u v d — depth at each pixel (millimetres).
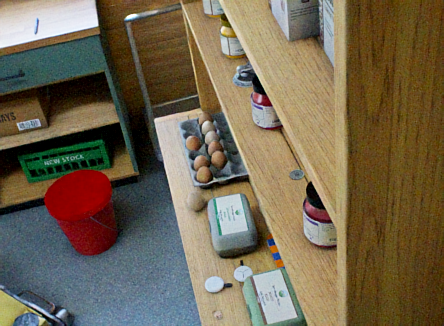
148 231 2725
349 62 427
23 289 2567
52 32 2379
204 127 1754
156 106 3172
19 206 2931
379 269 578
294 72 749
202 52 1460
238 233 1397
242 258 1430
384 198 519
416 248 570
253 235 1402
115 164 2953
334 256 934
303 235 975
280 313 1216
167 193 2900
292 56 778
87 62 2466
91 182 2585
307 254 945
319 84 722
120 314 2399
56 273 2610
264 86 757
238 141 1181
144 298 2443
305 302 878
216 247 1409
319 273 914
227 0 925
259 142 1170
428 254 579
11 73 2428
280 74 750
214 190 1622
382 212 530
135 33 3002
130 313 2396
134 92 3204
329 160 617
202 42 1497
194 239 1497
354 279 580
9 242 2793
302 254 946
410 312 633
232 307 1329
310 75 739
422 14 415
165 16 2980
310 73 742
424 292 616
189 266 1434
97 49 2441
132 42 2474
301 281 907
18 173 3003
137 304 2425
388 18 411
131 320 2370
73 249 2704
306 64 759
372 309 616
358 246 551
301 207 1023
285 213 1018
